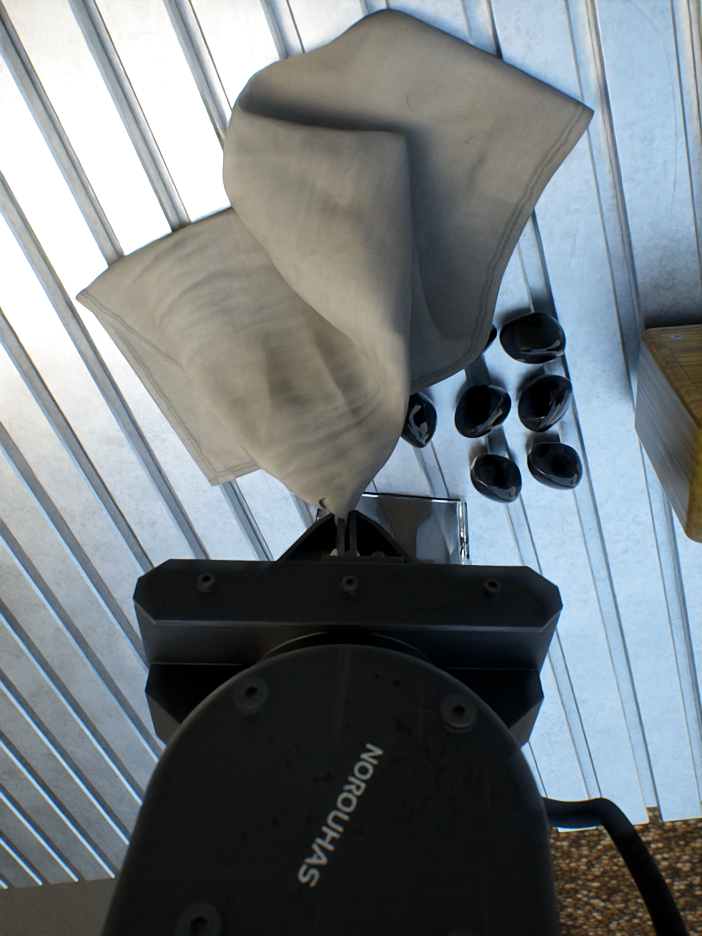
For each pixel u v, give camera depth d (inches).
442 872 4.08
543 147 11.92
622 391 14.40
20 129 12.87
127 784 22.59
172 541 17.39
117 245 14.28
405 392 10.68
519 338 13.29
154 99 12.42
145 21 11.84
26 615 19.12
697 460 10.47
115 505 17.59
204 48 12.39
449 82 11.36
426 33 11.04
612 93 11.77
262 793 4.40
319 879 4.04
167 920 3.88
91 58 12.19
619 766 20.08
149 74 12.23
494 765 4.54
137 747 21.54
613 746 19.69
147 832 4.22
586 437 14.99
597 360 14.11
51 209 13.55
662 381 11.92
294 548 9.85
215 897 3.97
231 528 17.03
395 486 16.02
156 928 3.86
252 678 4.91
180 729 4.73
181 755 4.57
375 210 11.11
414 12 11.44
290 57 11.44
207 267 12.82
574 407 14.70
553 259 13.20
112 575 18.12
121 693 20.91
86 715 21.51
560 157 11.99
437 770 4.51
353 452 10.84
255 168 11.49
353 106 11.83
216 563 7.96
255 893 3.99
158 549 17.55
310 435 11.47
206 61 12.49
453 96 11.50
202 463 16.11
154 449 16.09
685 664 18.58
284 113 12.12
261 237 11.69
